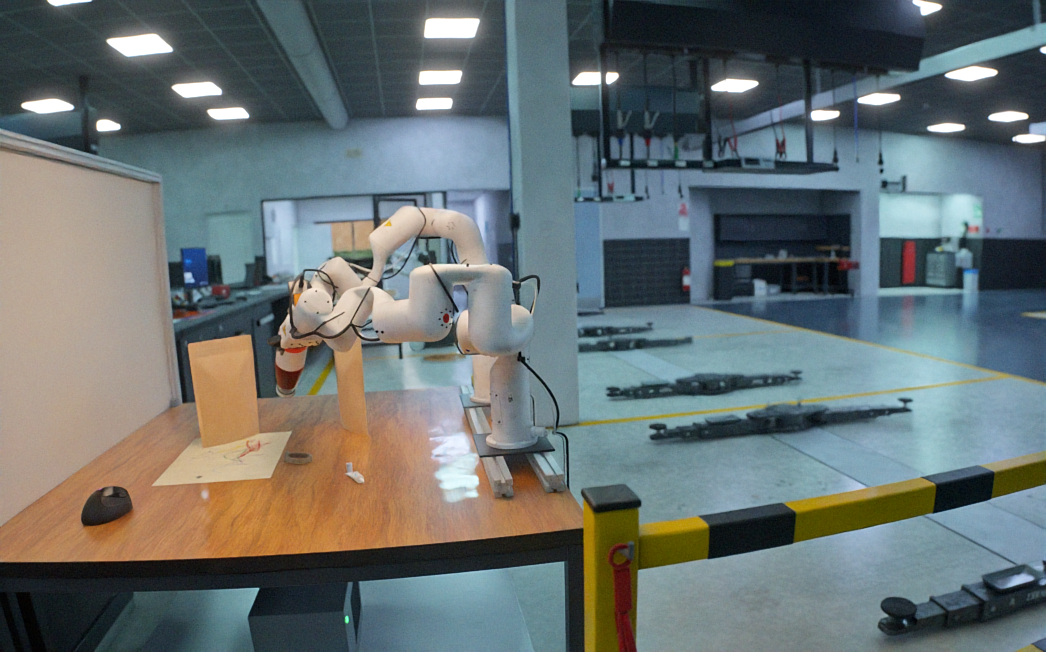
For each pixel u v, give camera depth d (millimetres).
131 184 1976
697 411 5040
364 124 11825
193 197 11435
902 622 1939
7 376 1251
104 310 1767
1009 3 5573
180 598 1984
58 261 1501
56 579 1049
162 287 2220
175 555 1088
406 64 8486
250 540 1160
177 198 11379
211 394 1743
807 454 3881
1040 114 10748
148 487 1432
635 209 13011
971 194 14534
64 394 1505
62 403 1491
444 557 1156
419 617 1909
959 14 6104
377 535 1185
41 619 1630
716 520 851
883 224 15820
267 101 9881
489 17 6801
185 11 5724
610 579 809
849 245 14542
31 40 5678
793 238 15174
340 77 8881
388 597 2030
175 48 6776
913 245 15917
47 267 1445
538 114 4437
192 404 2295
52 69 6719
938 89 9607
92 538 1142
